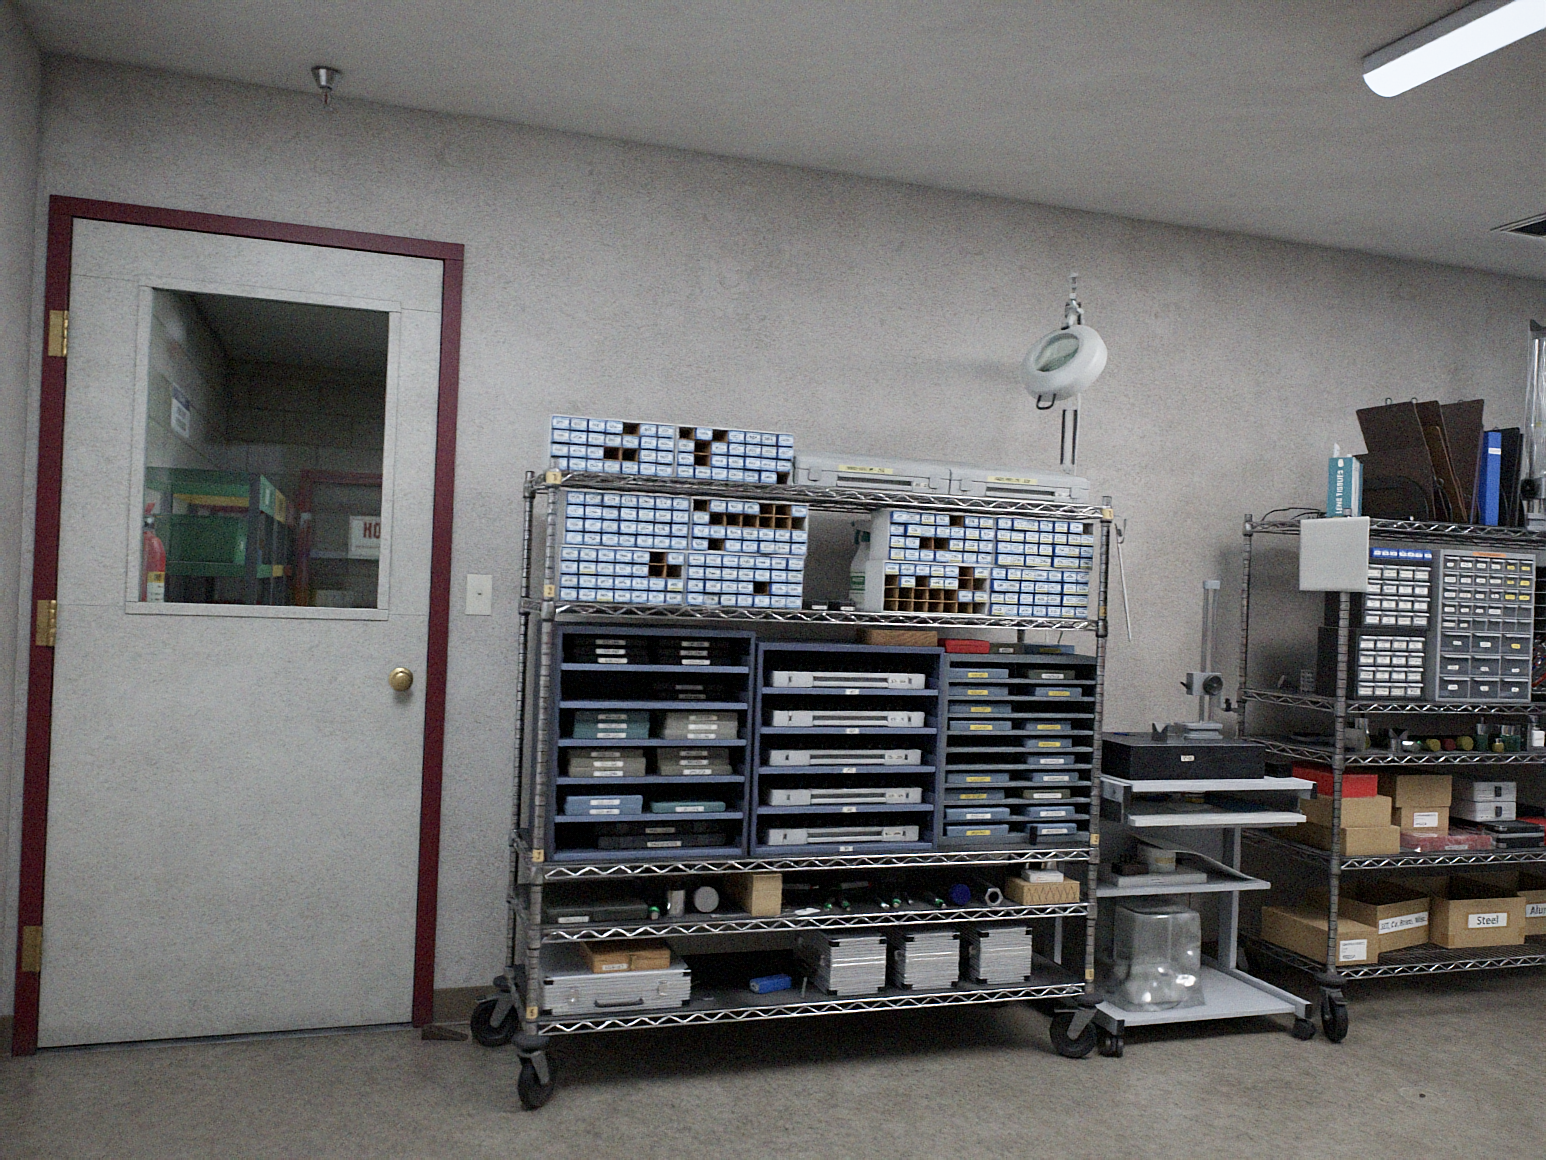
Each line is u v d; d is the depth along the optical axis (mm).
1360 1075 3358
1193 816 3527
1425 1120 3078
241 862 3297
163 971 3240
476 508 3481
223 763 3281
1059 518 3524
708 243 3686
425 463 3437
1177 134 3387
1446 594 3812
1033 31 2804
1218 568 4261
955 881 3574
